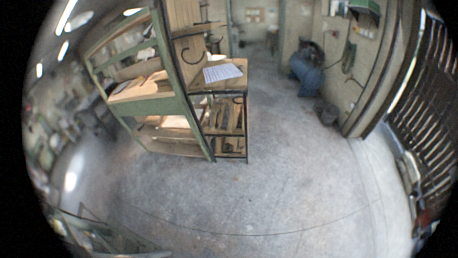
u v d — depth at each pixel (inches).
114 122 58.46
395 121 46.70
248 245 26.02
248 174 45.77
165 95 25.80
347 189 34.93
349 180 37.50
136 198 34.19
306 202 35.28
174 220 31.00
